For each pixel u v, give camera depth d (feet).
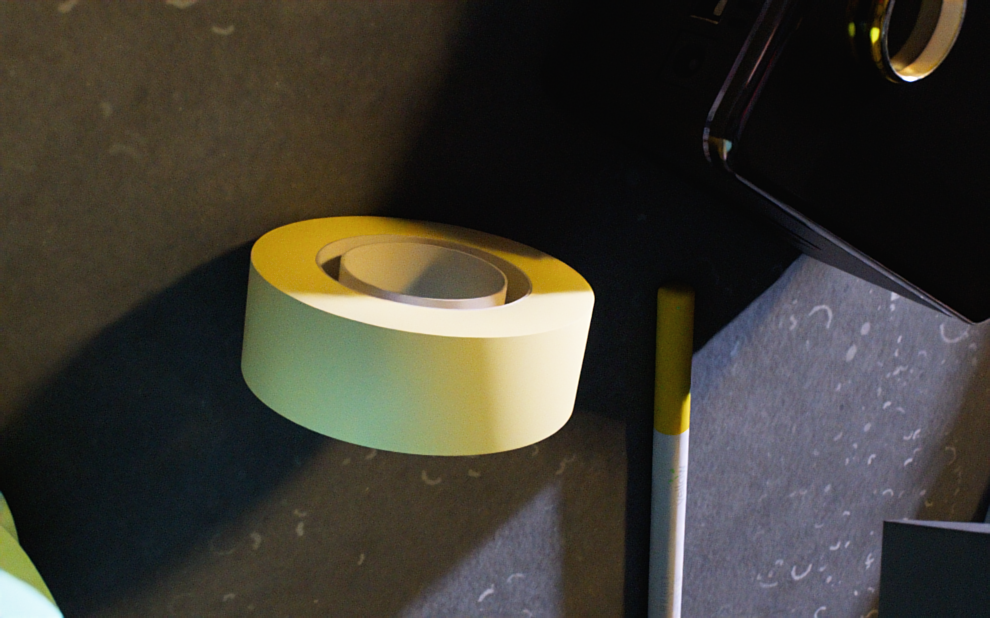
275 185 0.662
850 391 1.106
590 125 0.759
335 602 0.809
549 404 0.597
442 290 0.677
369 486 0.788
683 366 0.897
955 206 0.776
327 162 0.677
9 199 0.577
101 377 0.642
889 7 0.636
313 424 0.573
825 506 1.157
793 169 0.661
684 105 0.648
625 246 0.851
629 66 0.684
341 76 0.661
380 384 0.555
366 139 0.687
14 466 0.630
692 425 0.978
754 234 0.934
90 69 0.577
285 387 0.578
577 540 0.943
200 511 0.714
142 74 0.594
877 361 1.115
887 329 1.105
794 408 1.060
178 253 0.642
